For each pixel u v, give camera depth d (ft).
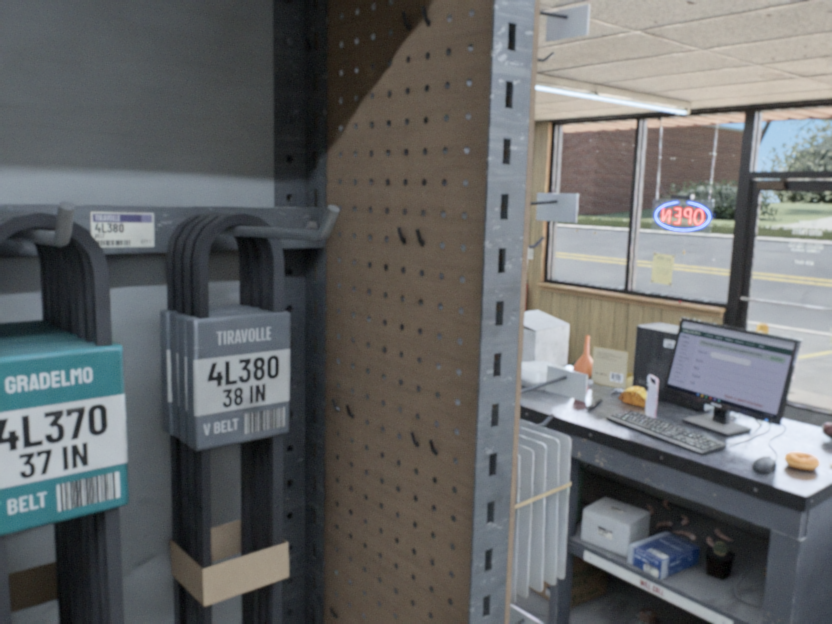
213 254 2.299
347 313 2.354
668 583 8.458
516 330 1.775
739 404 8.748
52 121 1.957
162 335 2.001
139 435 2.228
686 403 9.807
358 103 2.216
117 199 2.091
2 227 1.323
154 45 2.097
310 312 2.513
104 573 1.597
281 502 2.074
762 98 18.636
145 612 2.320
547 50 13.341
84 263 1.484
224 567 1.982
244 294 2.117
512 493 1.852
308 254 2.492
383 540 2.301
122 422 1.503
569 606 9.761
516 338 1.779
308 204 2.466
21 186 1.932
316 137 2.394
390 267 2.159
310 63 2.386
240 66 2.269
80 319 1.552
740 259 20.488
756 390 8.603
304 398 2.587
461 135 1.882
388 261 2.164
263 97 2.332
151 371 2.224
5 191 1.910
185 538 2.061
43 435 1.409
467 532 1.989
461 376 1.956
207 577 1.953
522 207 1.729
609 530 9.176
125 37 2.045
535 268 26.108
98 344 1.465
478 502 1.774
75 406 1.440
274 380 1.996
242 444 2.194
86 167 2.027
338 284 2.387
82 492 1.472
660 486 8.218
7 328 1.683
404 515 2.204
